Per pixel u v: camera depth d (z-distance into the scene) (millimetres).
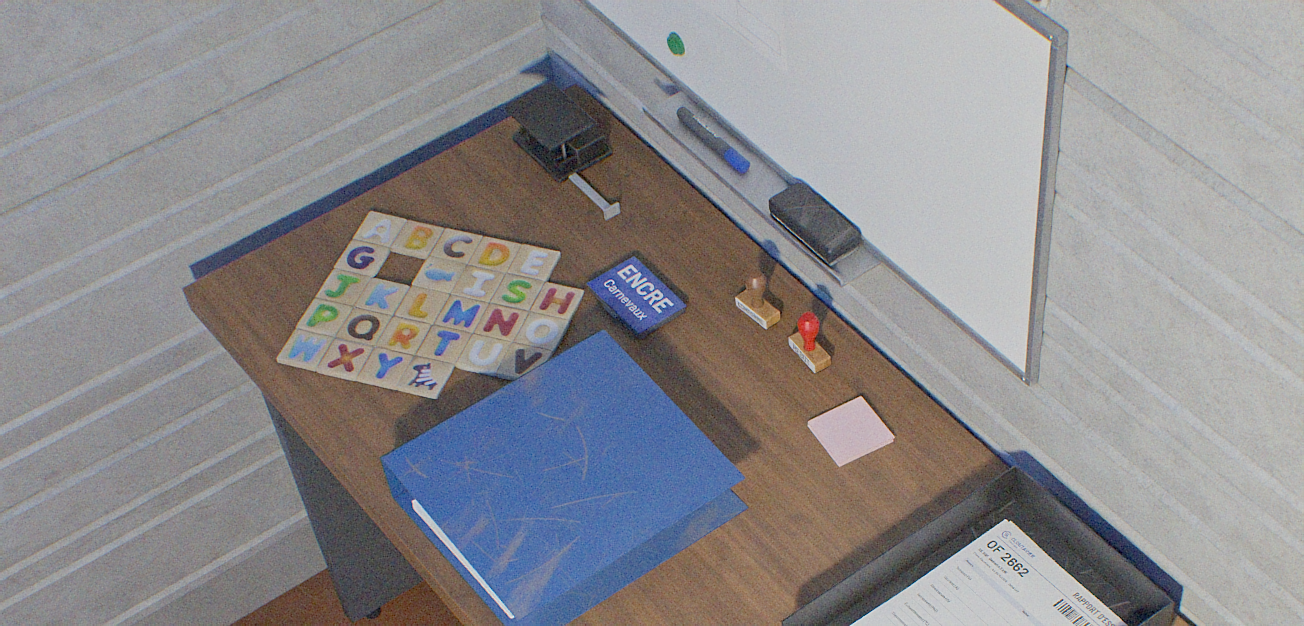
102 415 2866
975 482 2443
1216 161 1850
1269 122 1777
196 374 2924
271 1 2616
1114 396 2202
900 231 2366
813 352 2557
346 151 2849
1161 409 2134
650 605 2357
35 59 2466
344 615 3302
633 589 2372
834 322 2612
